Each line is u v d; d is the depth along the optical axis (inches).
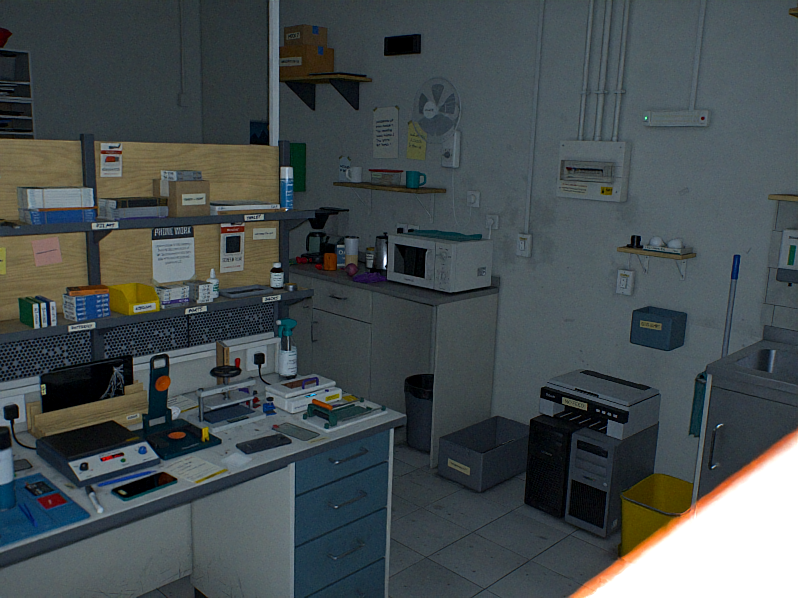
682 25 126.01
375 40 175.92
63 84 200.21
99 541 94.26
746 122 120.82
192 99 227.69
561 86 143.31
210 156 98.06
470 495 142.05
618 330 141.27
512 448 148.69
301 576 89.78
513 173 153.44
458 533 128.02
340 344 167.56
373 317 160.34
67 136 203.20
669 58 128.22
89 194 81.83
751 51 118.99
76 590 93.13
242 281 104.94
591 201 141.88
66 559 91.50
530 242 151.79
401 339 167.93
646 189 133.99
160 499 72.06
